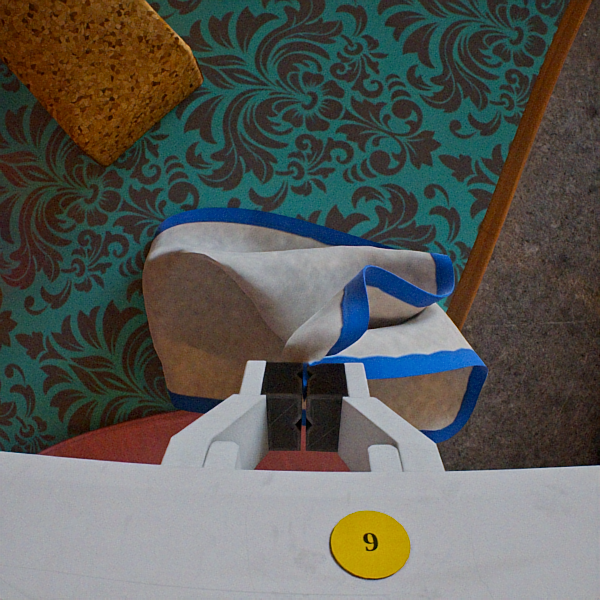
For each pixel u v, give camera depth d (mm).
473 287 184
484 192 177
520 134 177
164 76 146
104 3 139
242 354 182
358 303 110
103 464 62
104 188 175
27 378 183
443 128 174
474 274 184
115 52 141
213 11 167
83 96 143
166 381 179
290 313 162
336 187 177
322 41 169
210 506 55
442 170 176
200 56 169
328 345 105
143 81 143
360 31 169
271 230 177
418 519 53
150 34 140
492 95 172
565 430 1123
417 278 170
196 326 176
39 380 183
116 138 158
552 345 1096
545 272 1074
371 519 53
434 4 167
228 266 146
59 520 51
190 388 179
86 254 178
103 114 144
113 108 144
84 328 181
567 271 1075
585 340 1096
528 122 176
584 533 50
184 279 161
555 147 1037
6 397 184
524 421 1117
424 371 138
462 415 192
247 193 176
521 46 170
